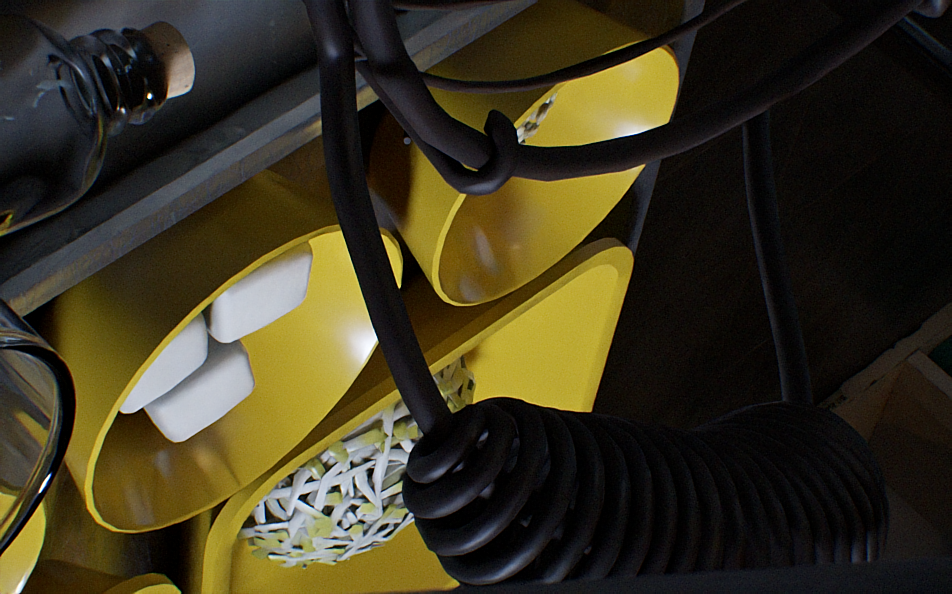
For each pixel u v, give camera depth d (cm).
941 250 415.4
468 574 27.2
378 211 66.6
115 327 55.3
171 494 61.4
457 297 64.1
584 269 69.3
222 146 56.1
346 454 69.8
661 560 27.4
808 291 379.5
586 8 62.9
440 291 63.0
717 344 365.9
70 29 51.3
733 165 321.2
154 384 57.8
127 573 70.9
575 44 60.7
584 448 27.2
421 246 62.0
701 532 27.9
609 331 74.1
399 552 79.1
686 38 67.0
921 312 432.7
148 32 49.9
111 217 54.6
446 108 60.7
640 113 66.1
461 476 26.6
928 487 445.6
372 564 78.6
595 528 28.3
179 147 56.5
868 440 451.9
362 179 26.9
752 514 28.5
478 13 57.8
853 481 30.6
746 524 28.5
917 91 352.4
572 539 26.9
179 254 55.5
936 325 437.0
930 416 434.7
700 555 27.8
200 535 67.1
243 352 60.0
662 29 66.5
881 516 31.1
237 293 57.9
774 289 35.0
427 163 60.9
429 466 26.7
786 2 297.1
